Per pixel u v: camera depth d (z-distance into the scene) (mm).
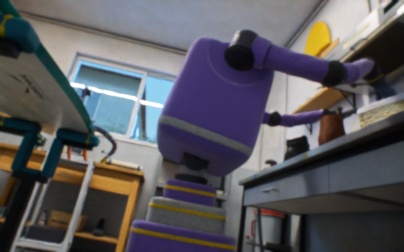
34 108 1023
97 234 2489
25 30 515
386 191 961
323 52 2458
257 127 885
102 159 2935
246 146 850
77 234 2391
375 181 867
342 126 1215
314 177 1220
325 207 1563
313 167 1255
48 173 1167
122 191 2580
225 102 889
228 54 925
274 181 1631
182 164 983
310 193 1222
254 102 905
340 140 1030
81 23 3680
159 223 801
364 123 1041
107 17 3477
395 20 1178
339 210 1584
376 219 1488
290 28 3108
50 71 723
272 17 3003
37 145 2891
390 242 1369
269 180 1719
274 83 3598
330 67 846
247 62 911
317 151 1171
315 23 2665
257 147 3543
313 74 860
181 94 882
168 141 913
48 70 718
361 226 1583
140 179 2924
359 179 940
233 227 3124
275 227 2660
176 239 752
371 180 885
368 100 1762
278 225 2608
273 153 3125
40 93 861
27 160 1207
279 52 865
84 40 3679
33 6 3513
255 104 904
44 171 1166
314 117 1357
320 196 1264
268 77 957
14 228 1080
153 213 816
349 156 1025
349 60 1487
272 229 2714
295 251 2213
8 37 512
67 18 3629
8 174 2918
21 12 3671
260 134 3619
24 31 513
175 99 876
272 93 3592
